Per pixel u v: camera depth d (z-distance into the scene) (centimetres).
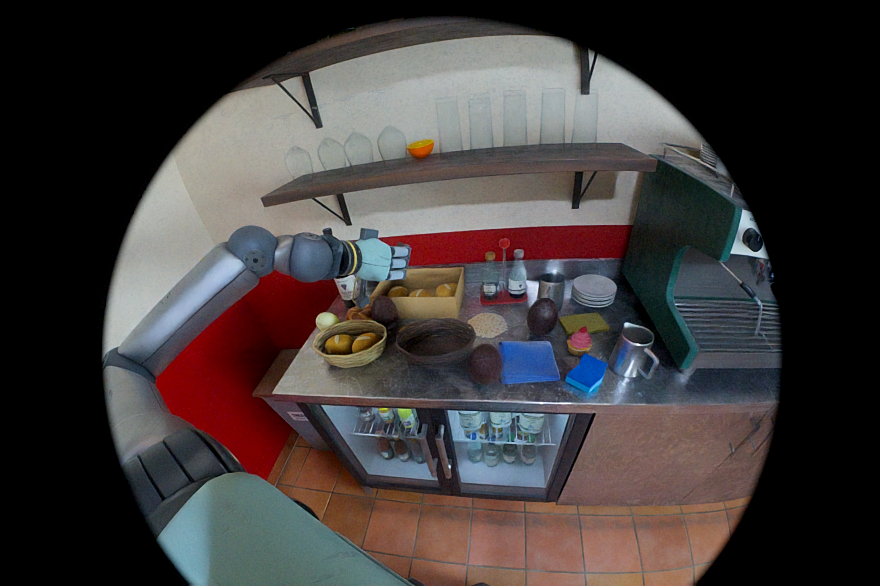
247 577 8.4
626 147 70.6
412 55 69.6
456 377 80.7
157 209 91.1
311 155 91.9
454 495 140.6
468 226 103.1
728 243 47.4
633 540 117.6
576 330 85.9
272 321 149.5
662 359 75.6
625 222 93.5
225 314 128.7
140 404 25.3
